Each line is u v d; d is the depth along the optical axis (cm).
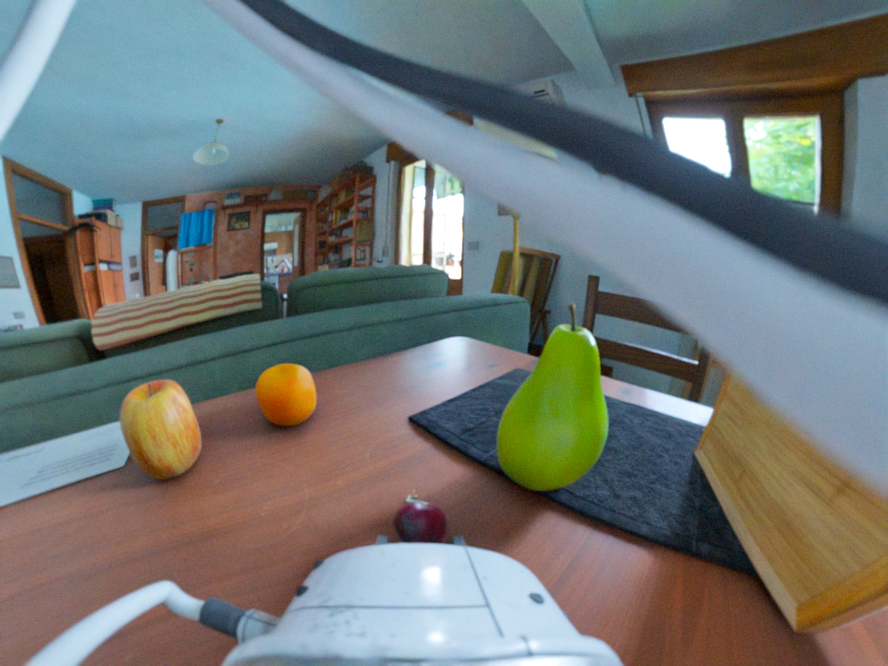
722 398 11.8
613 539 9.7
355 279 62.2
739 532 5.4
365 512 12.9
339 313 47.5
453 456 18.8
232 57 56.3
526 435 12.5
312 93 136.0
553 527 11.7
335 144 269.0
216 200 285.3
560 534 11.1
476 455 18.3
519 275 146.4
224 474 12.3
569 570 8.5
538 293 166.0
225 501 10.1
